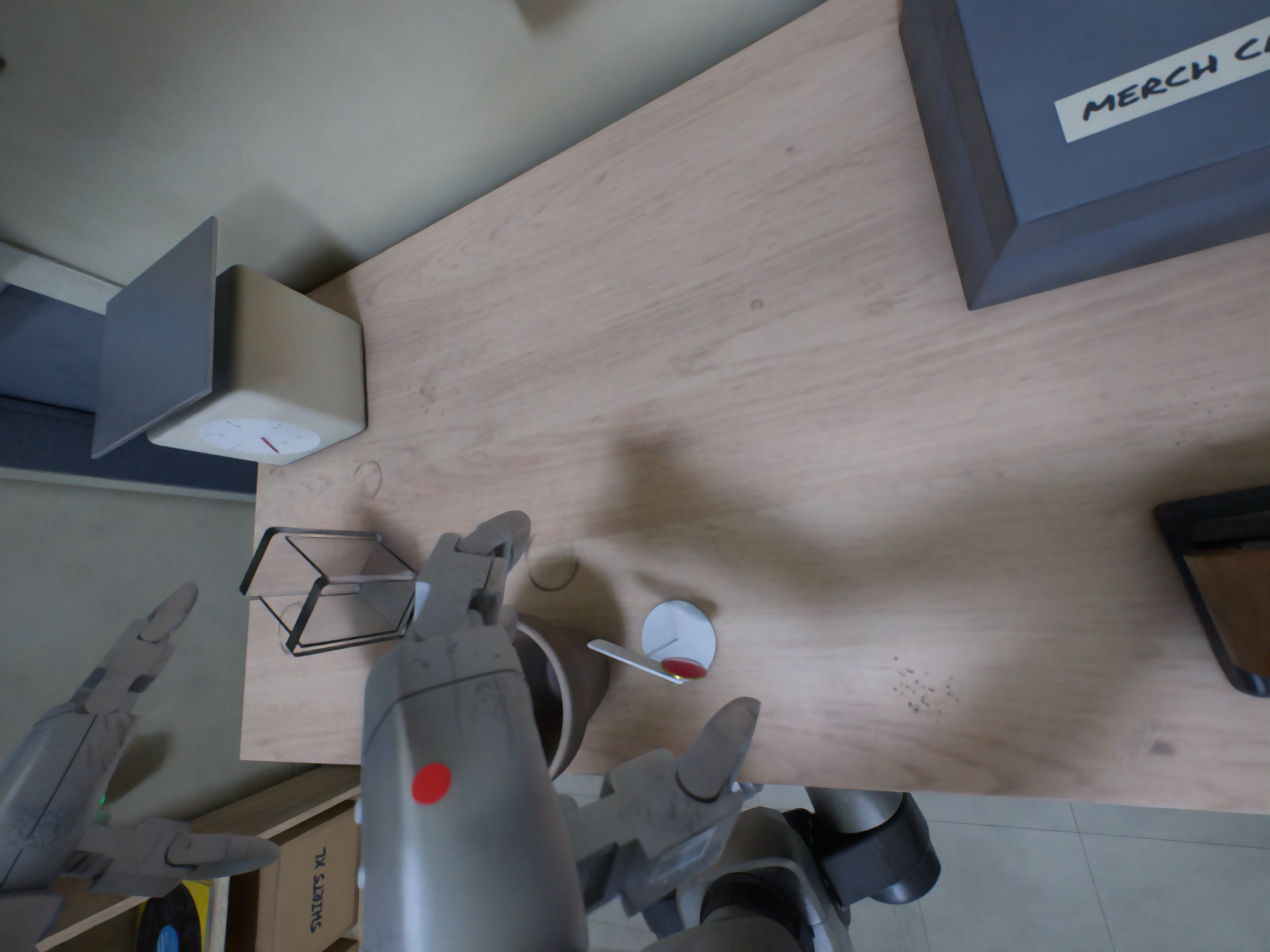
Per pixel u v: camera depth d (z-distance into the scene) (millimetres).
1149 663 237
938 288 302
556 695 364
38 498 1203
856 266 326
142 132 418
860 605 293
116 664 264
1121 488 251
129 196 475
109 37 352
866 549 297
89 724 240
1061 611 254
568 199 447
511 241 471
